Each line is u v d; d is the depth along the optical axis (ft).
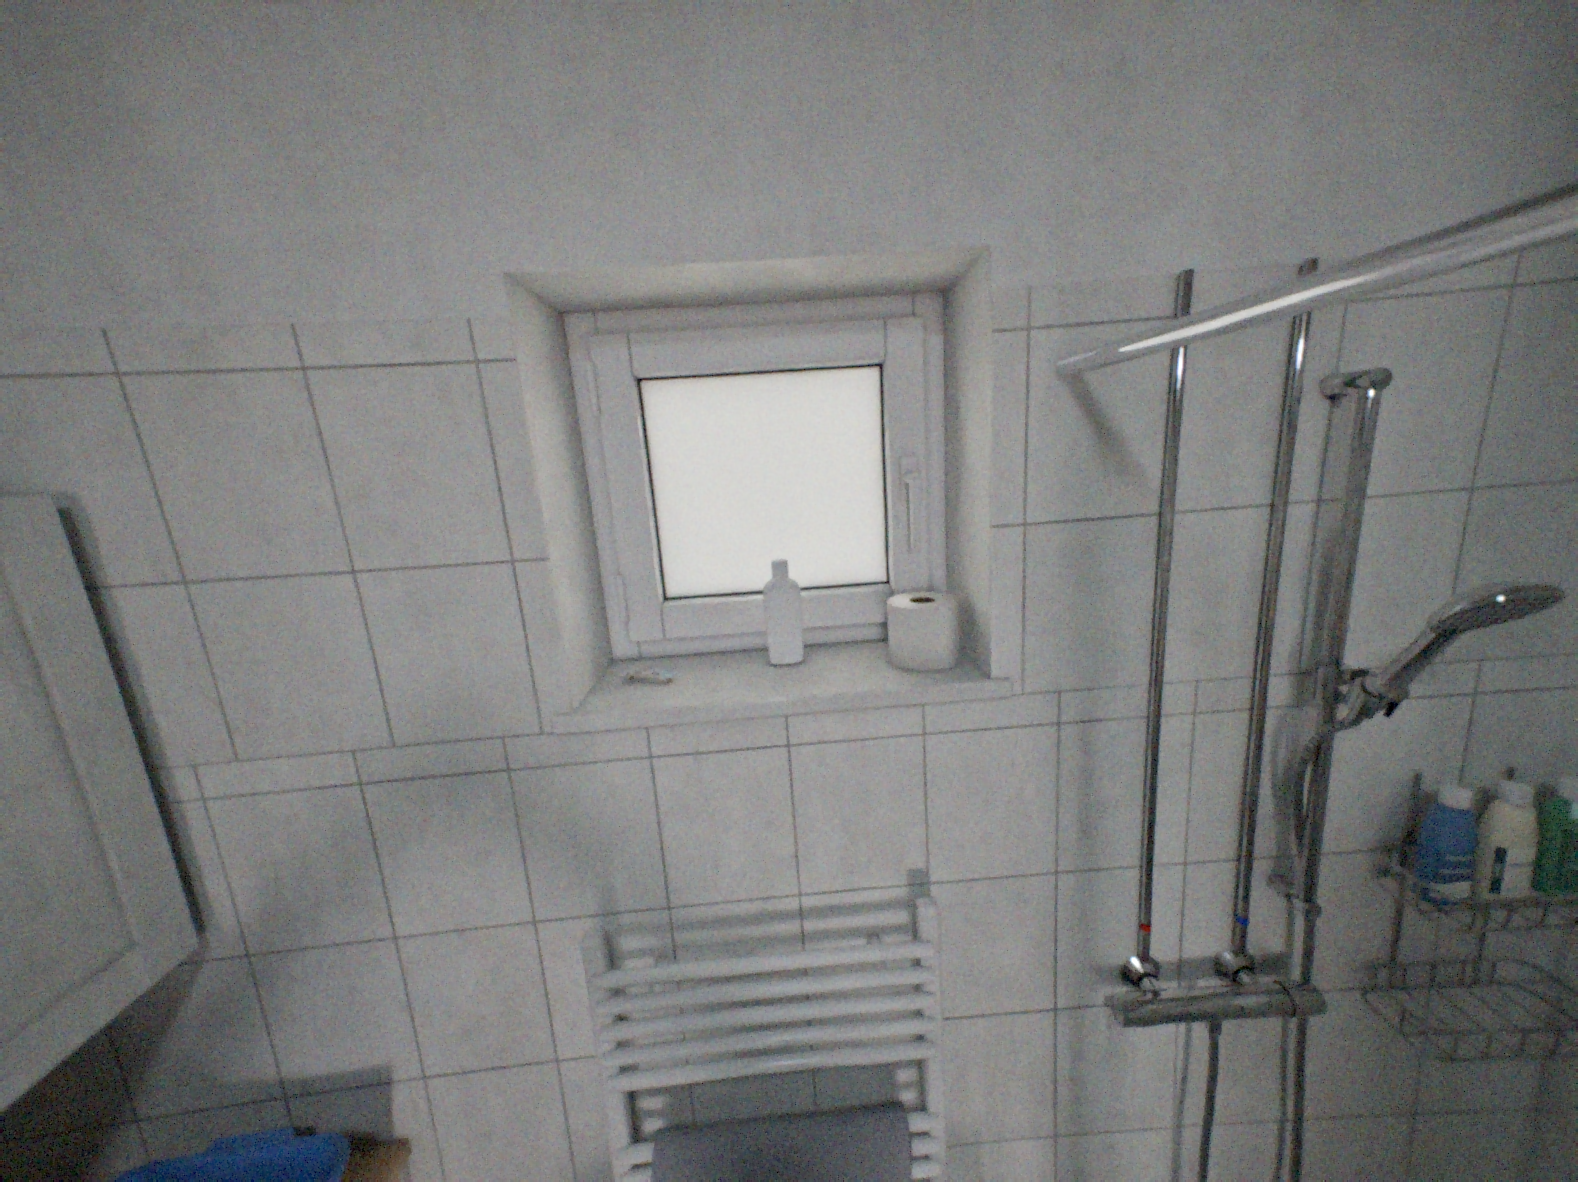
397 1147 3.225
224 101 2.317
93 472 2.531
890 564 3.481
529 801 2.922
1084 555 2.803
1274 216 2.570
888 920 3.160
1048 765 3.018
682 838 3.004
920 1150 3.056
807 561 3.505
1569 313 2.687
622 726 2.825
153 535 2.591
